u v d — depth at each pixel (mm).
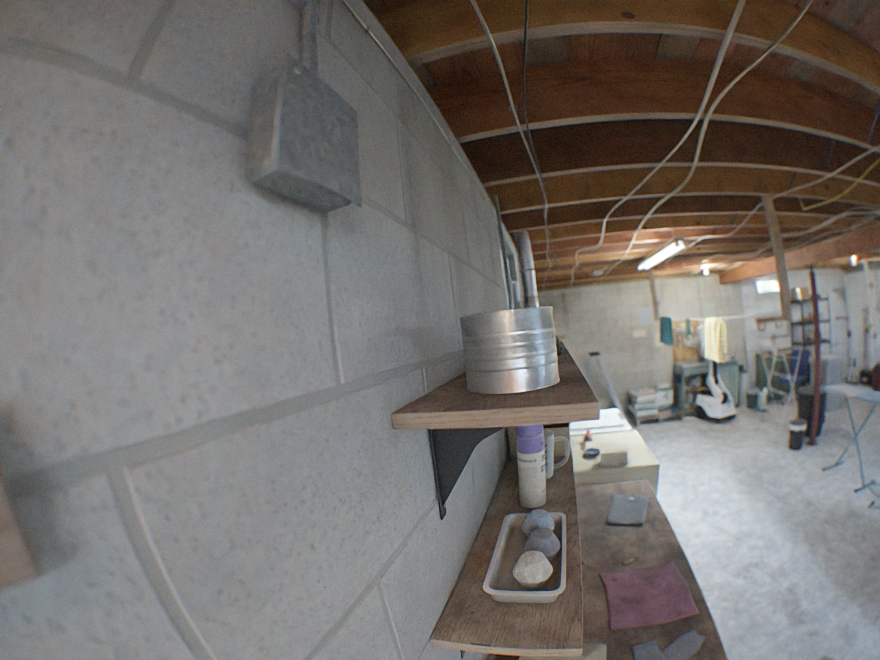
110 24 63
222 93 166
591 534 1296
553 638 353
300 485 231
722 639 951
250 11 168
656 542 1100
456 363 655
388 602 312
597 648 575
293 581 199
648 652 580
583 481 1863
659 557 1001
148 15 85
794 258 2633
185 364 155
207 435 165
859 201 901
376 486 334
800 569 1054
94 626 59
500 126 913
